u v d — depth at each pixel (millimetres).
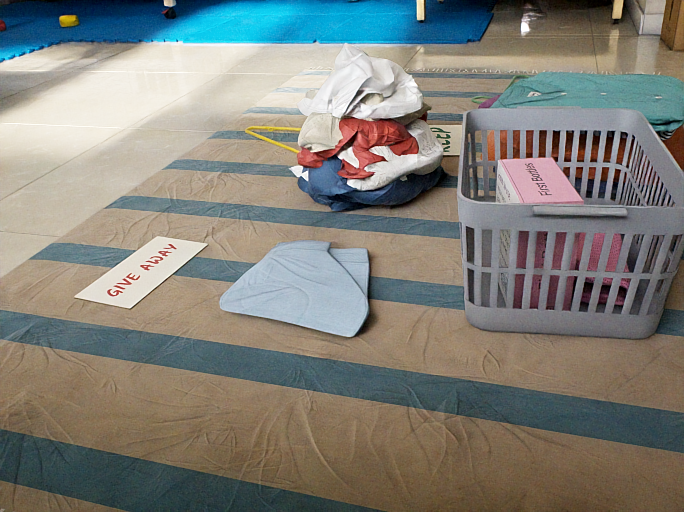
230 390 800
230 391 798
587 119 1071
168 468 695
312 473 678
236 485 670
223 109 1890
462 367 814
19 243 1199
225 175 1423
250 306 933
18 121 1898
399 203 1192
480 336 867
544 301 831
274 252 1069
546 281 814
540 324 851
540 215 767
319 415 753
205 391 801
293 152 1526
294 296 936
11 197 1394
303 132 1117
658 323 841
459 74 2069
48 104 2046
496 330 869
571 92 1299
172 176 1435
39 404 798
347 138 1104
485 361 821
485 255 1049
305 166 1167
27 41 2998
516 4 3213
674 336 844
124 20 3389
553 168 891
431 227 1152
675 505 620
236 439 727
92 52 2741
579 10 2973
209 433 737
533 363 813
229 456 705
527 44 2417
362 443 711
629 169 1059
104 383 826
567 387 772
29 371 856
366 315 887
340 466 684
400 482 661
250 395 790
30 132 1797
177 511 645
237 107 1900
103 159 1572
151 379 827
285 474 679
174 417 763
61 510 657
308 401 775
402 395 775
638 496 632
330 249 1077
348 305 908
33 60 2663
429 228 1149
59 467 705
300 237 1148
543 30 2624
